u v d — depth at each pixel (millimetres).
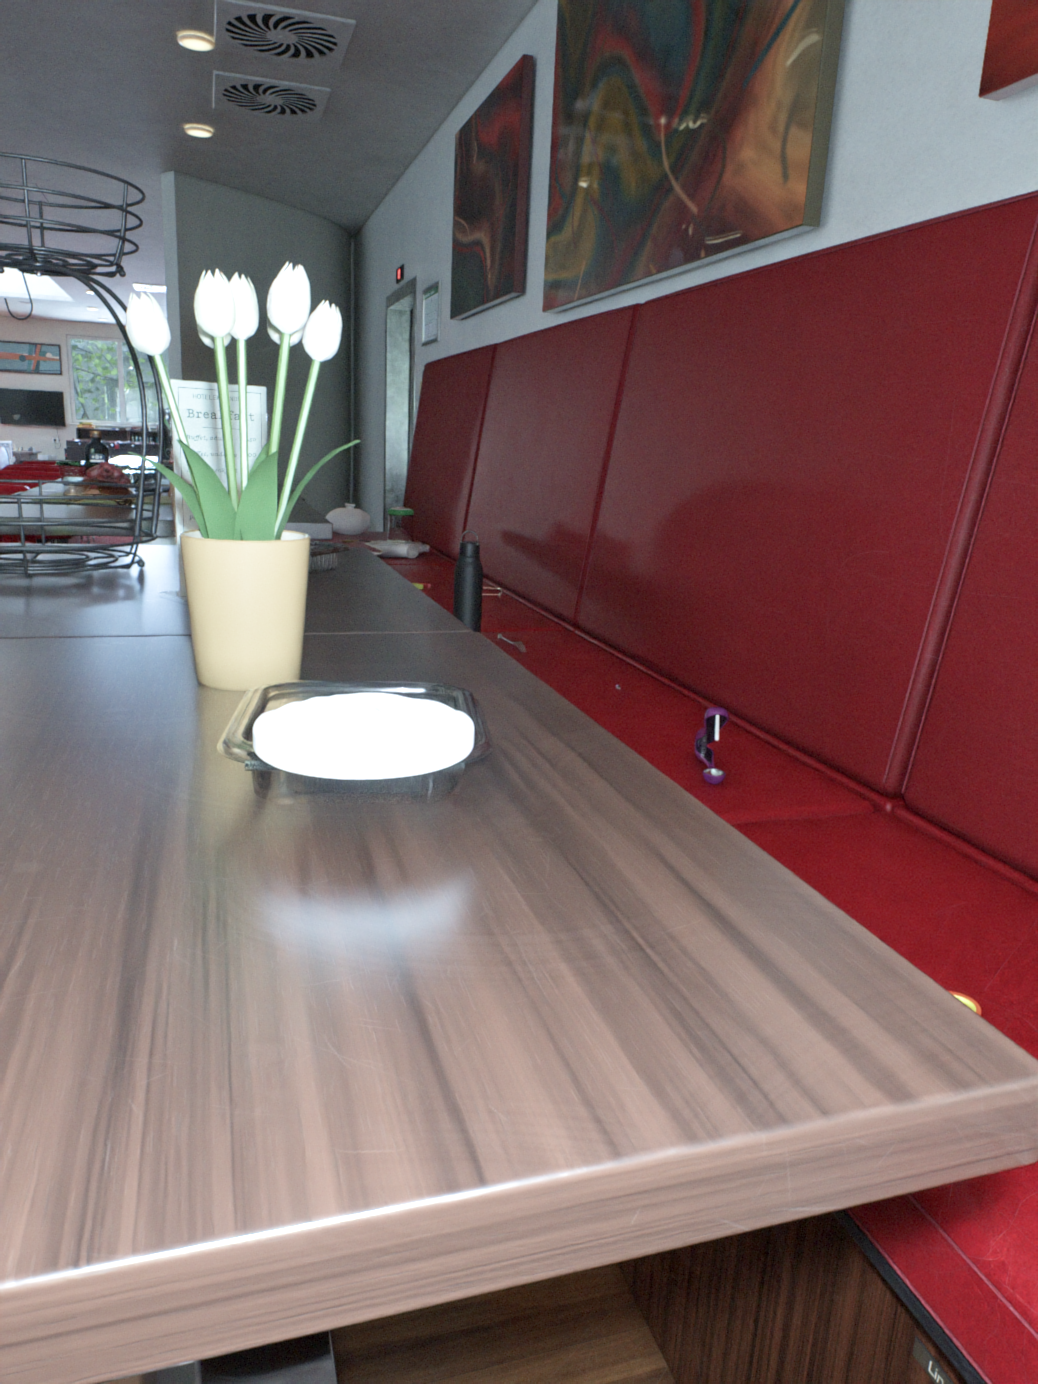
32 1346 199
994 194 1486
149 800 446
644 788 494
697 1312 1213
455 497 4080
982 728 1292
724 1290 1144
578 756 539
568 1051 277
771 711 1756
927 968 988
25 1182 220
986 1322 644
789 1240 1006
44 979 300
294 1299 216
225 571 610
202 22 3749
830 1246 937
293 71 4219
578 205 2986
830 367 1689
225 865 384
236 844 404
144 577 1085
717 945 341
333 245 7278
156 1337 207
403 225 5847
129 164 5878
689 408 2169
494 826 436
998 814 1253
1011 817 1233
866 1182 264
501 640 2485
